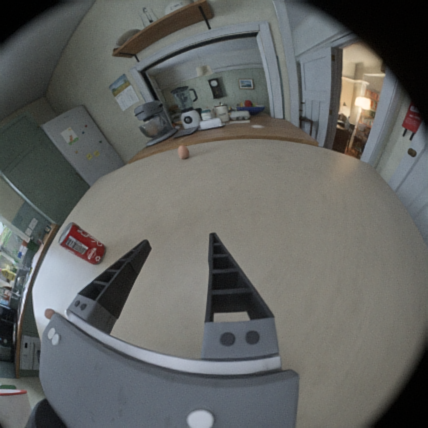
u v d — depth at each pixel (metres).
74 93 0.488
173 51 0.259
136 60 0.317
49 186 0.760
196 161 0.390
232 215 0.223
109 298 0.059
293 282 0.129
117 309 0.063
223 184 0.278
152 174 0.450
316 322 0.085
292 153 0.266
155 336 0.155
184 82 1.984
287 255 0.151
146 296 0.196
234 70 1.275
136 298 0.200
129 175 0.561
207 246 0.208
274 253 0.161
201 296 0.169
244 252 0.180
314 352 0.063
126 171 0.633
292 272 0.136
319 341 0.068
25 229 0.812
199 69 1.076
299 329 0.093
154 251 0.242
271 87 0.346
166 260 0.221
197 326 0.147
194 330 0.145
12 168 0.331
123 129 1.036
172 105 2.816
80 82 0.385
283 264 0.147
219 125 0.596
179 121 2.934
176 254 0.221
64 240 0.197
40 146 0.516
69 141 0.758
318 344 0.066
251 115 0.716
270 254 0.163
